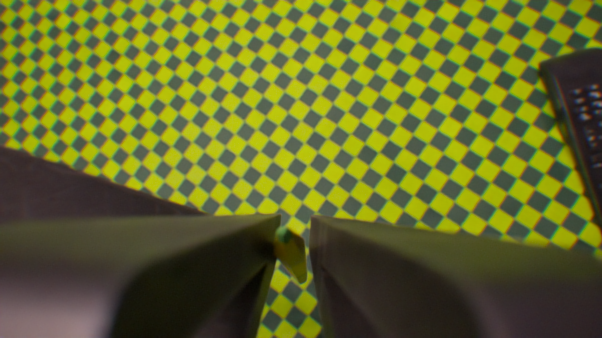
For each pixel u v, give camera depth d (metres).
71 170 0.077
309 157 0.362
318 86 0.372
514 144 0.337
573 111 0.312
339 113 0.364
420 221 0.338
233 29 0.395
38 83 0.419
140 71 0.403
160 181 0.380
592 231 0.317
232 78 0.387
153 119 0.392
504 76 0.347
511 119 0.340
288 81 0.377
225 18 0.399
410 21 0.369
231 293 0.052
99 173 0.391
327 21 0.381
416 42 0.365
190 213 0.093
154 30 0.409
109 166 0.391
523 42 0.350
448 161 0.343
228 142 0.376
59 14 0.430
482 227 0.330
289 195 0.359
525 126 0.338
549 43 0.346
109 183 0.081
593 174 0.306
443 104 0.351
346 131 0.361
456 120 0.347
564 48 0.344
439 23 0.364
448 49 0.359
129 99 0.400
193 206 0.371
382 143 0.354
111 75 0.408
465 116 0.347
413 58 0.362
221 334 0.065
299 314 0.340
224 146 0.376
